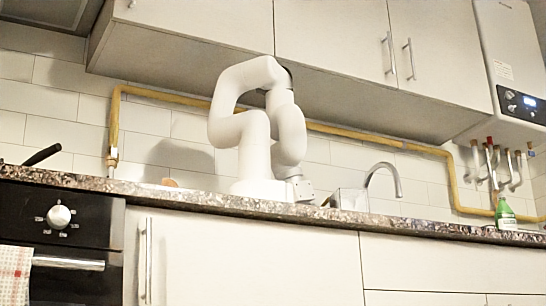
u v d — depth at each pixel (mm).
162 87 2012
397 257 1566
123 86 1887
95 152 1813
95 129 1836
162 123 1972
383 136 2490
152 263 1214
